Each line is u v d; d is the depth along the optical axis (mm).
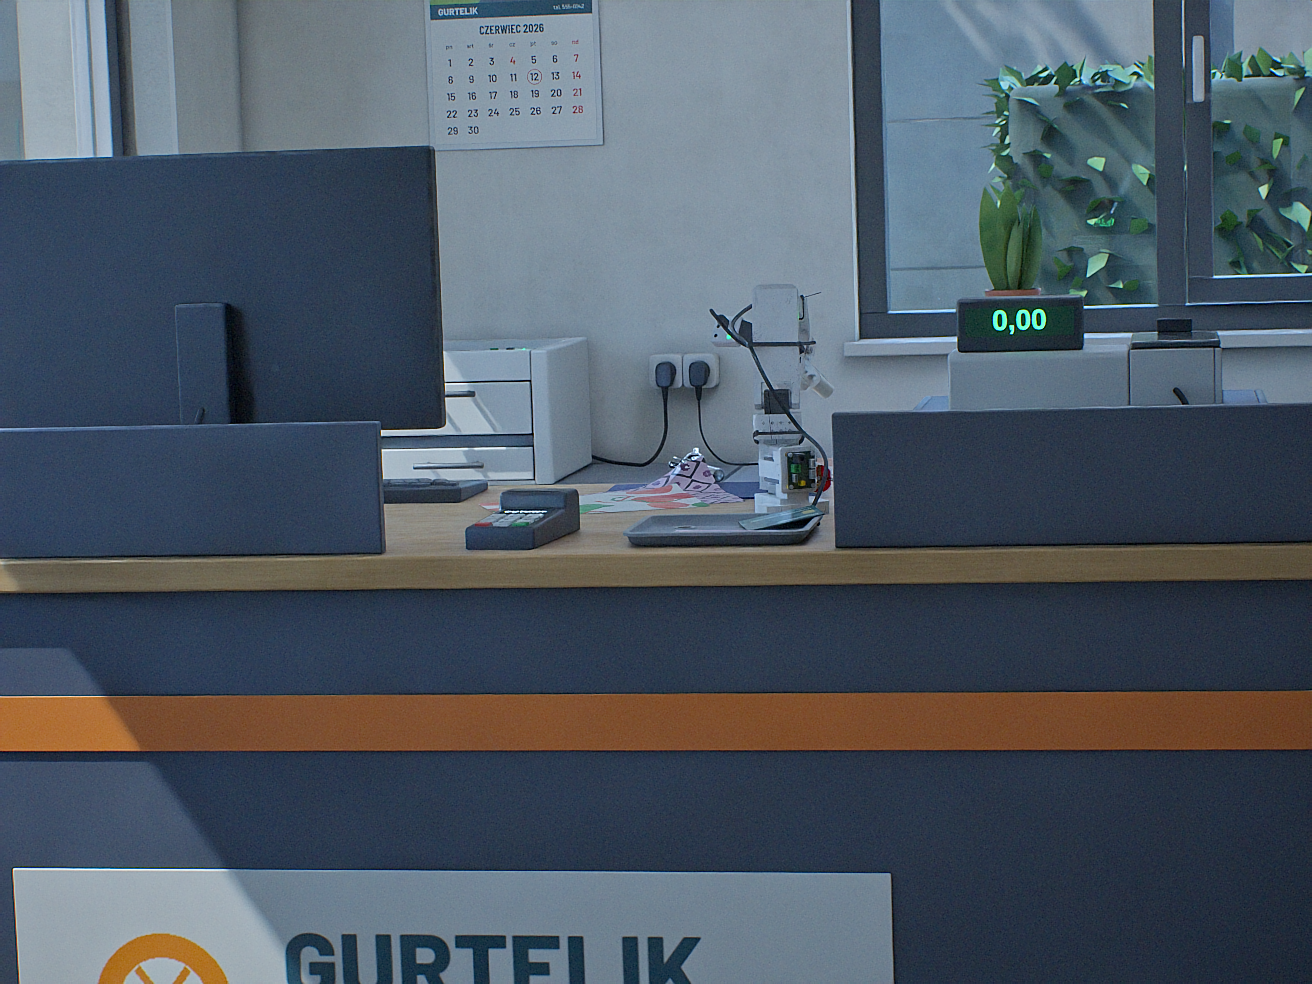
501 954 3181
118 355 3436
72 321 3441
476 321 5856
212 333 3389
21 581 3205
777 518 3245
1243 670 3024
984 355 3318
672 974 3152
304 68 5856
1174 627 3030
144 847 3238
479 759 3165
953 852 3093
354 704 3177
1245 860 3045
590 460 5790
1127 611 3036
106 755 3233
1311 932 3042
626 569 3096
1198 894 3057
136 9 5485
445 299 5862
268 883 3215
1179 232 5720
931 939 3107
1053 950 3088
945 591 3064
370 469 3149
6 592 3211
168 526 3192
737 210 5748
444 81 5809
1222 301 5697
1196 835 3050
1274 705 3019
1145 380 3289
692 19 5721
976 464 3044
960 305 3325
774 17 5695
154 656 3211
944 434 3046
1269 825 3037
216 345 3390
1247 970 3057
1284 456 2993
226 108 5791
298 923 3214
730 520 3281
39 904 3261
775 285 3433
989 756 3076
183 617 3201
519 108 5791
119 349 3435
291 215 3384
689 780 3131
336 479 3156
